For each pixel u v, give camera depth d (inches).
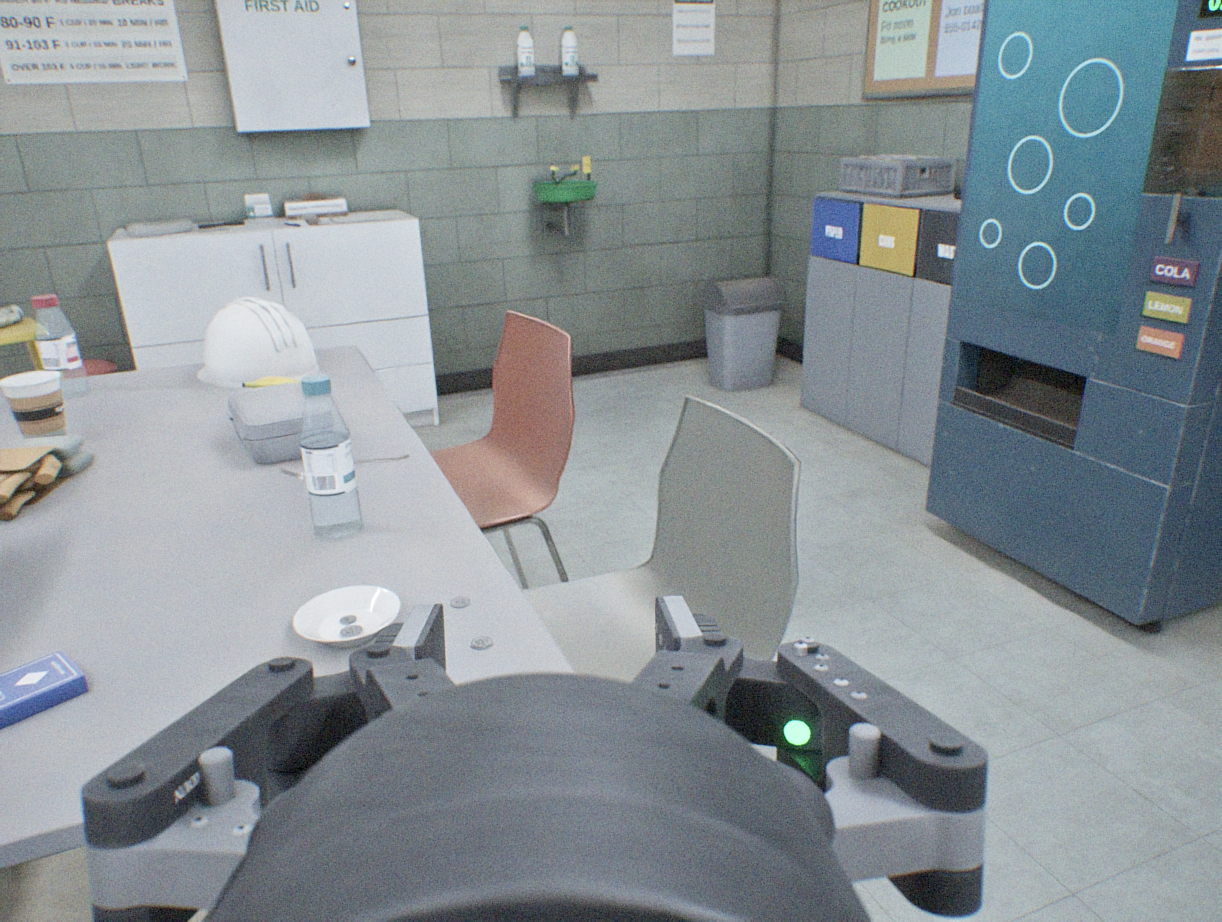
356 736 3.91
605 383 170.27
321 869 2.75
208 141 138.63
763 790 3.53
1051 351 85.48
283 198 145.34
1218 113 67.65
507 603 38.38
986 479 96.10
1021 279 87.30
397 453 56.03
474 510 74.03
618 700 3.78
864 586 95.66
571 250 166.82
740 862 2.77
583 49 155.36
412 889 2.45
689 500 57.01
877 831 5.15
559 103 156.91
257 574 41.61
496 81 151.70
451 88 149.37
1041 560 90.94
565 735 3.35
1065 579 88.52
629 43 158.01
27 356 139.16
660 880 2.50
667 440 139.83
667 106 164.49
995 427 93.66
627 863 2.55
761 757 4.00
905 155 134.97
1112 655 82.43
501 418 84.67
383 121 147.12
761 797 3.43
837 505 115.15
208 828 5.21
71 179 133.57
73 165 133.08
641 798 2.96
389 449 56.75
